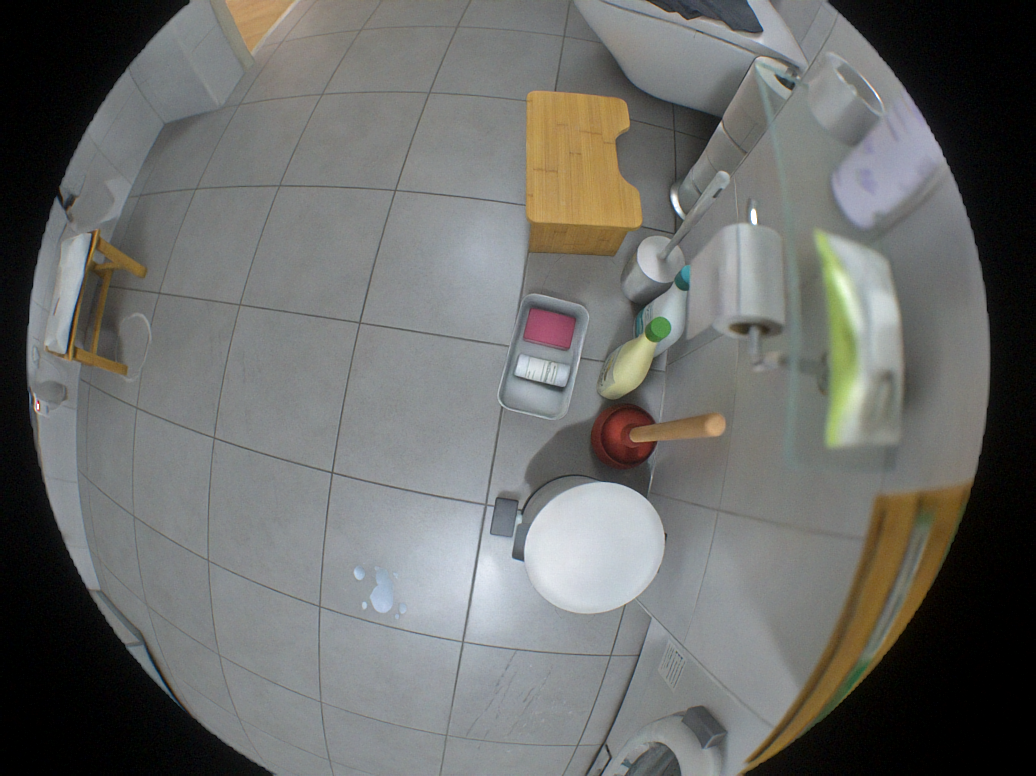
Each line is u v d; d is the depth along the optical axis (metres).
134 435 0.905
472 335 0.958
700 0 0.588
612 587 0.608
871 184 0.224
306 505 0.893
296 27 1.147
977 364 0.139
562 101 0.854
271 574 0.861
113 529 0.848
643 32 0.694
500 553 0.884
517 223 1.001
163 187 1.032
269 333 0.955
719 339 0.691
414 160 1.029
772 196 0.531
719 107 0.901
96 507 0.855
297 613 0.847
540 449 0.920
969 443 0.138
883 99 0.222
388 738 0.783
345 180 1.020
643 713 0.666
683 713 0.531
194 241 0.996
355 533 0.885
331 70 1.092
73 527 0.733
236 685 0.786
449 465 0.913
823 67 0.240
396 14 1.140
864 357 0.220
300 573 0.865
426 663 0.835
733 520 0.526
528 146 0.832
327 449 0.914
